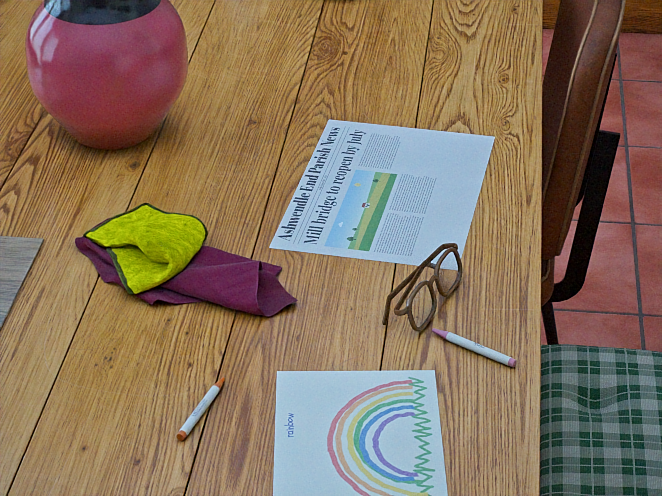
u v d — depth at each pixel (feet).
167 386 4.875
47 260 5.464
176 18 5.967
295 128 6.247
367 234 5.595
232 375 4.920
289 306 5.230
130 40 5.775
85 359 4.991
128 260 5.381
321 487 4.484
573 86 6.459
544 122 7.759
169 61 5.892
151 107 5.922
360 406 4.788
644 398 6.196
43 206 5.762
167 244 5.322
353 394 4.837
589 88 6.441
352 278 5.366
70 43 5.763
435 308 5.176
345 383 4.883
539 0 7.257
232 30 6.999
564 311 9.533
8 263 5.432
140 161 6.033
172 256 5.271
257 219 5.683
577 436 6.020
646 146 11.224
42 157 6.061
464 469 4.548
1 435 4.681
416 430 4.693
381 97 6.463
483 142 6.146
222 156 6.063
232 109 6.381
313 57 6.772
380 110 6.370
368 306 5.228
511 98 6.453
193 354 5.011
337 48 6.844
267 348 5.037
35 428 4.720
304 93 6.495
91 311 5.209
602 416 6.133
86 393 4.847
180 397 4.829
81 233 5.608
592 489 5.774
